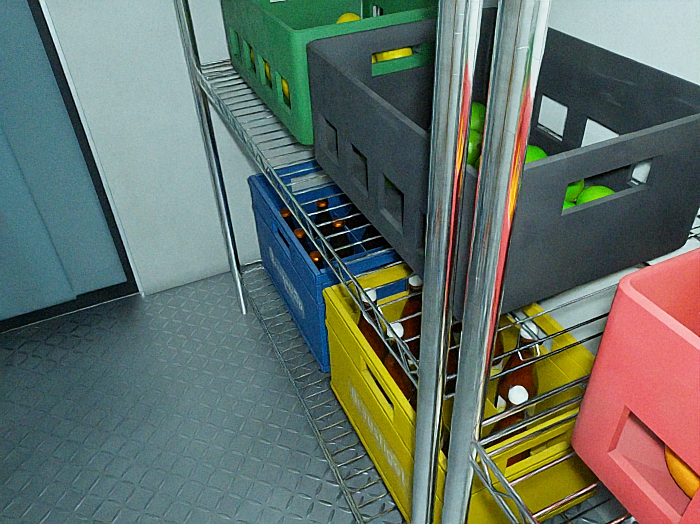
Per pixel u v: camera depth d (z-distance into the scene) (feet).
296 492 3.925
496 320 1.334
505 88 1.000
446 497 1.805
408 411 2.679
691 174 1.976
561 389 1.725
